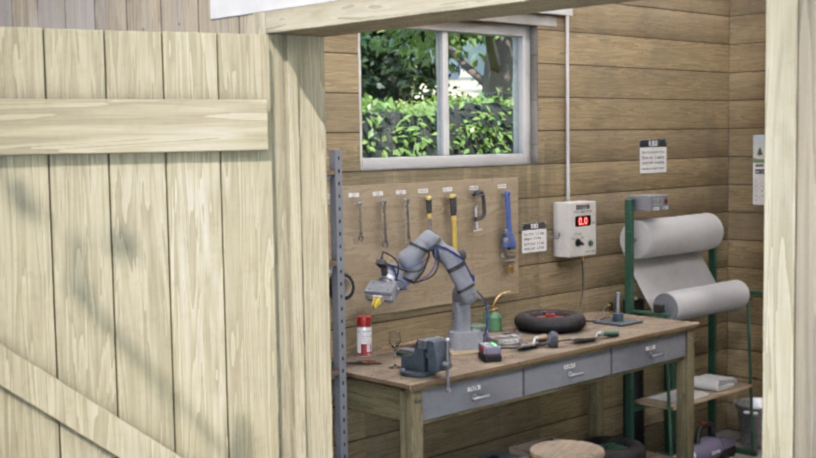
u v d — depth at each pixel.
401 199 5.291
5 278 2.120
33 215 2.137
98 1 2.844
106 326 2.216
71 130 2.141
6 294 2.123
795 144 1.552
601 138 6.317
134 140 2.200
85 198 2.182
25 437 2.155
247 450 2.376
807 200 1.546
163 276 2.265
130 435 2.234
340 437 4.709
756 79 7.030
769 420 1.606
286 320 2.437
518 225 5.882
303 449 2.470
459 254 5.464
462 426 5.670
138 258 2.239
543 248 6.017
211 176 2.301
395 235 5.276
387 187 5.229
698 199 6.996
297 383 2.450
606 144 6.350
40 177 2.139
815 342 1.552
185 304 2.291
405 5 2.068
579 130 6.185
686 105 6.860
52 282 2.162
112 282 2.229
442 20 2.157
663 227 6.315
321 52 2.467
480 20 5.619
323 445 2.523
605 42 6.300
